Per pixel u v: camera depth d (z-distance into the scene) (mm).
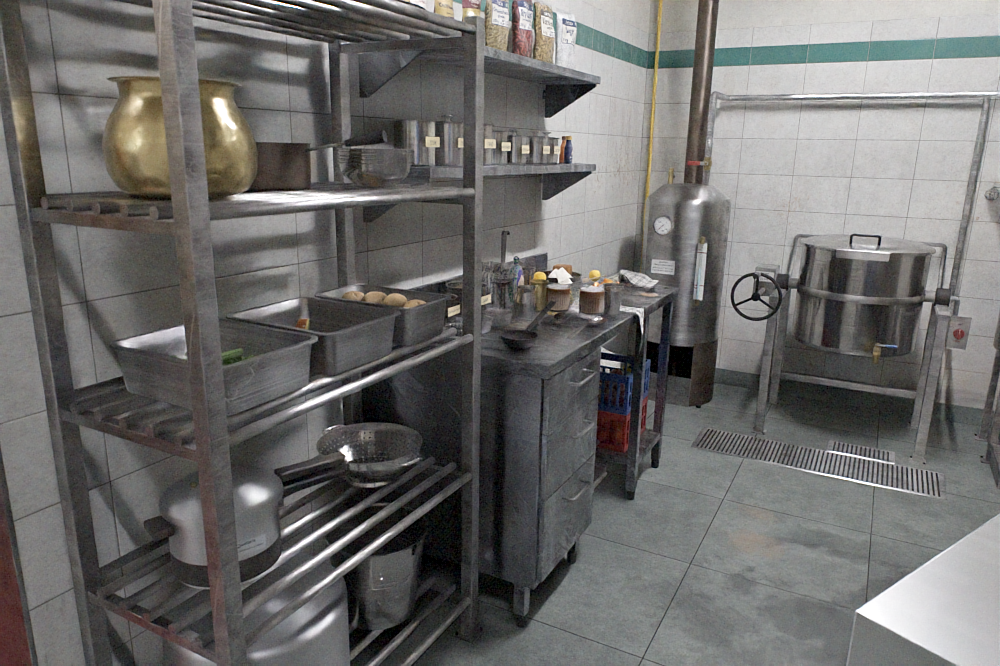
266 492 1474
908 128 3748
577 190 3627
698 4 3840
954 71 3602
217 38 1634
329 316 1781
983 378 3831
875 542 2701
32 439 1390
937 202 3757
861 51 3773
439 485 2203
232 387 1269
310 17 1524
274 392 1367
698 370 4061
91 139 1411
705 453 3470
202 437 1166
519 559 2118
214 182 1238
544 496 2044
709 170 3893
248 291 1817
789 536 2731
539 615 2239
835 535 2745
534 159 2744
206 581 1429
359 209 2154
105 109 1427
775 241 4180
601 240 4036
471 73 1725
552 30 2775
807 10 3854
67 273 1405
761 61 4010
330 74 1923
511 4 2785
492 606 2278
